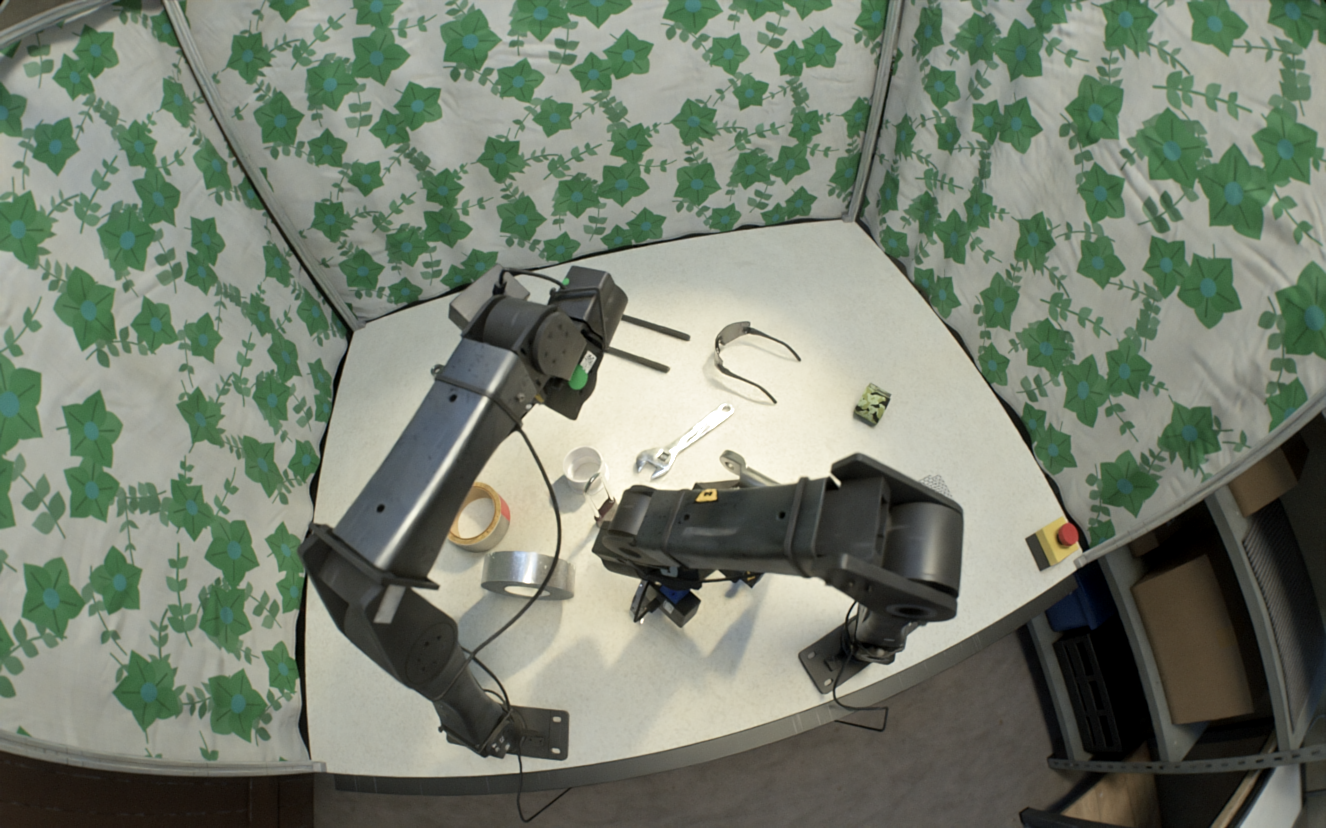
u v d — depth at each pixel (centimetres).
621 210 99.8
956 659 53.4
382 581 21.1
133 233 31.6
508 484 74.3
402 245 89.3
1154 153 29.1
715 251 105.6
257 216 63.9
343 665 56.9
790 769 99.2
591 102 75.2
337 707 52.8
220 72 39.6
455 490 27.0
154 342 38.2
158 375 39.3
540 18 58.3
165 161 35.6
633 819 94.0
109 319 29.3
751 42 69.7
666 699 54.8
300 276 81.1
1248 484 37.3
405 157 73.6
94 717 15.4
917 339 87.0
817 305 93.5
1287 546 31.1
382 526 23.6
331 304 164.9
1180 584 52.0
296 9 38.4
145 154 30.6
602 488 72.6
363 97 59.4
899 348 85.8
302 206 71.2
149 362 37.5
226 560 47.4
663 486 72.5
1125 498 49.9
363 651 25.2
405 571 23.9
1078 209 46.1
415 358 92.8
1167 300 35.7
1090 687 83.7
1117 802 58.1
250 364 61.2
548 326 31.0
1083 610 83.5
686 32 66.2
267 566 56.4
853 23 65.8
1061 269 53.9
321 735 49.8
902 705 105.0
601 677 56.9
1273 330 19.2
